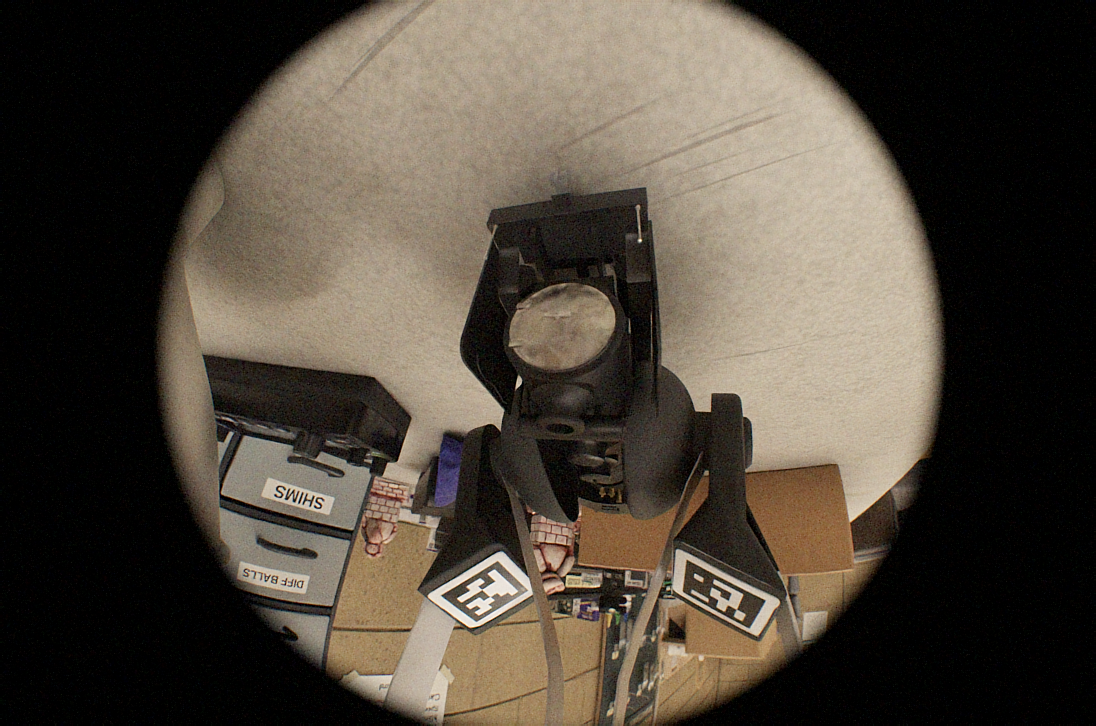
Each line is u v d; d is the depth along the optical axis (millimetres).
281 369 170
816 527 197
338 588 307
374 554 426
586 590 812
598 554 269
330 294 114
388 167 72
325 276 106
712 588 56
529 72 54
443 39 50
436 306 114
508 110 60
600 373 55
